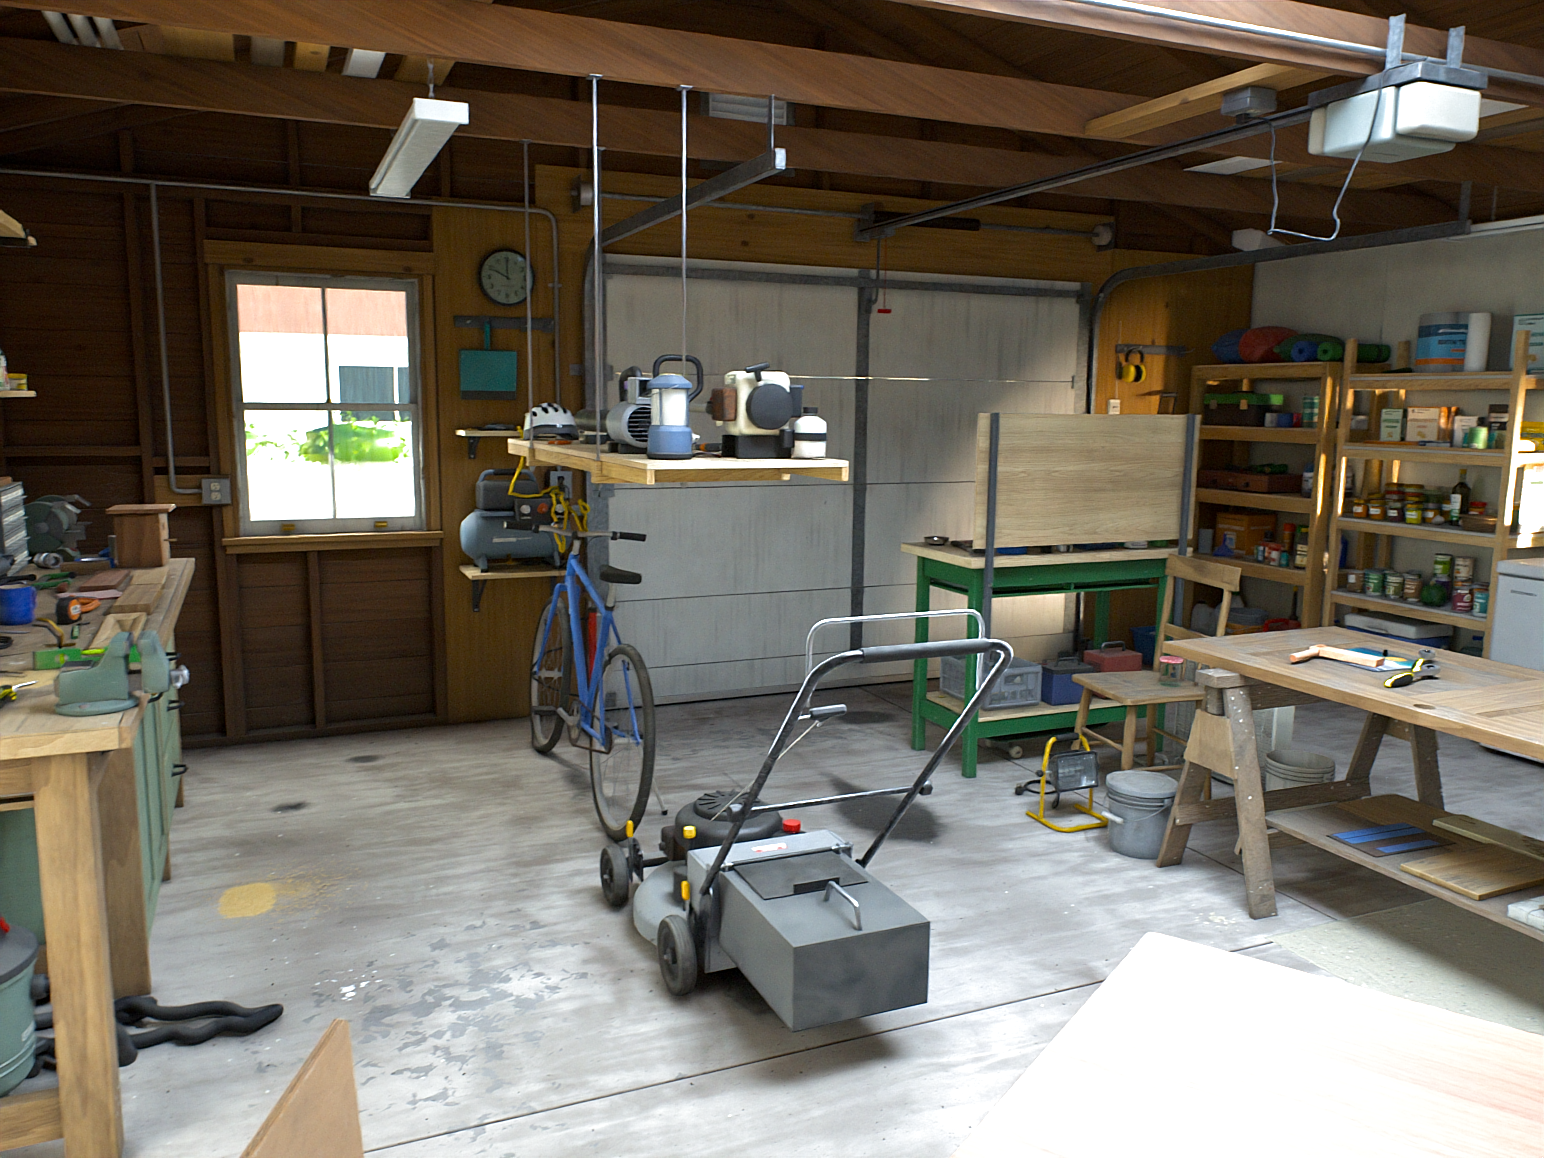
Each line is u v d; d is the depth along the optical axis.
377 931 3.306
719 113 5.590
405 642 5.357
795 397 3.204
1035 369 6.337
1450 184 5.471
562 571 5.168
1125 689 4.340
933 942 3.277
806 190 5.717
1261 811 3.498
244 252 4.767
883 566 6.137
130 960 2.917
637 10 5.274
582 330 5.334
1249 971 1.626
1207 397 6.733
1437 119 2.959
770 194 5.647
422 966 3.107
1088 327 6.433
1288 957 3.212
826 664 2.203
